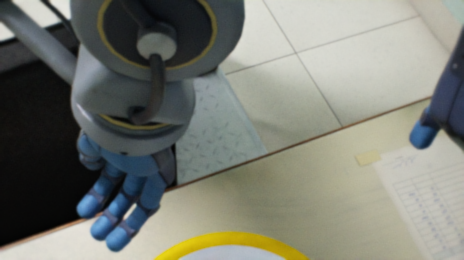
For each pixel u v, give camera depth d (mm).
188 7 231
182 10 231
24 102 563
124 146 309
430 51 1817
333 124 1638
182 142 1347
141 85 274
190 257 555
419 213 652
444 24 1799
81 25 239
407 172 679
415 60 1792
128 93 278
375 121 713
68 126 616
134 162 335
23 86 553
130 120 287
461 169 688
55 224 737
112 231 440
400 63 1780
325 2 1883
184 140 1350
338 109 1667
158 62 239
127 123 305
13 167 630
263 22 1812
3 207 672
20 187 660
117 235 434
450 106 387
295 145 685
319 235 627
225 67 1706
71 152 661
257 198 643
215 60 258
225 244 563
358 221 640
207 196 638
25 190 669
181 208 628
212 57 256
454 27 1763
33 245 591
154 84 248
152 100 260
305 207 643
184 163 1319
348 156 683
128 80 272
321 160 676
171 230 614
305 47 1776
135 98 281
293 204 643
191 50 249
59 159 661
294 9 1854
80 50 299
